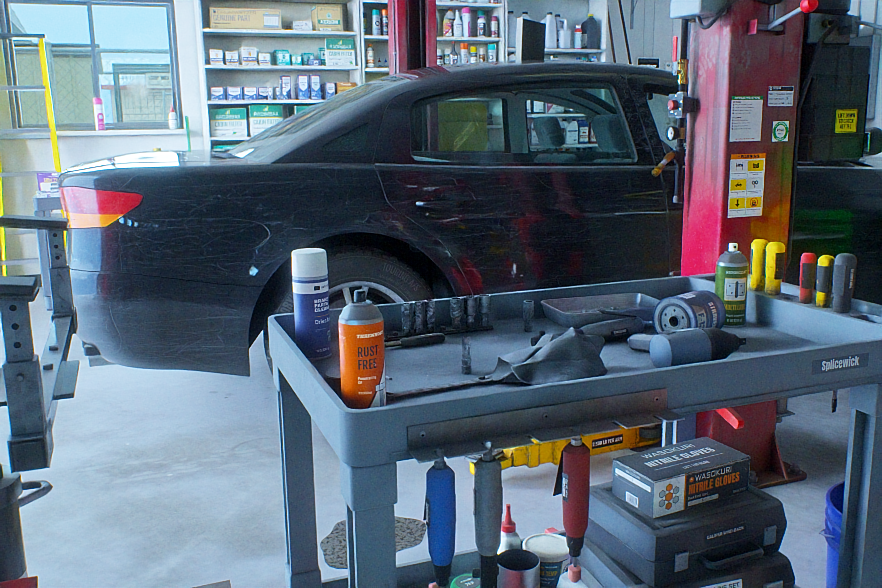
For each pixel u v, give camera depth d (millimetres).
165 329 3054
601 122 3843
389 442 1104
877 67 7875
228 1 6430
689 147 2653
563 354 1357
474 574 1150
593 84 3513
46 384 1197
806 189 3613
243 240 3050
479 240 3248
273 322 1582
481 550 1138
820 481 2743
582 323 1706
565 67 3478
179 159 3226
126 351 3070
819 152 2603
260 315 3396
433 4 5297
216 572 2248
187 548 2379
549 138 4530
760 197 2580
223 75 6514
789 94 2549
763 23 2470
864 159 4293
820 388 1355
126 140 6357
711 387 1279
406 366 1499
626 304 1877
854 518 1515
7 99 6029
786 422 3276
